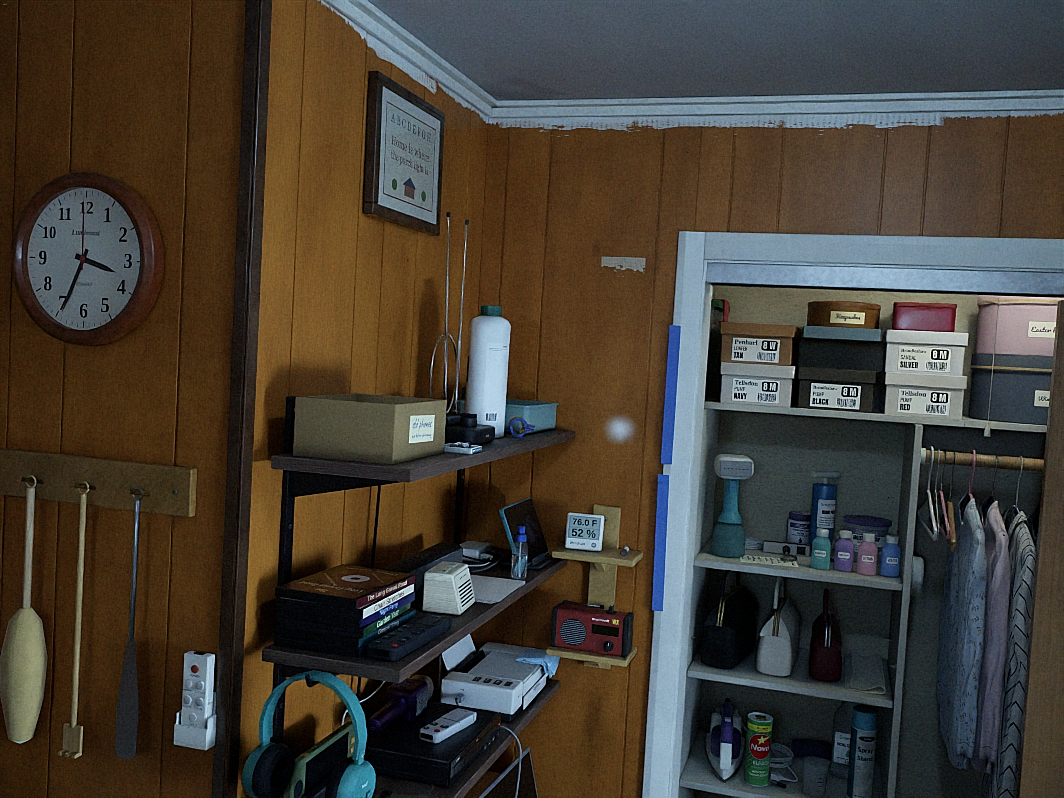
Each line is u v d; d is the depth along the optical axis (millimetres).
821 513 2868
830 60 1828
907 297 2905
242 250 1424
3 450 1546
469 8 1659
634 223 2203
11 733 1506
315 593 1469
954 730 2466
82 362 1517
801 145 2095
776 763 2901
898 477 2928
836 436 2975
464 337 2246
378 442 1430
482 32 1781
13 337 1552
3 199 1549
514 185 2280
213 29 1432
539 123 2257
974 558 2370
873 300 2932
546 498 2283
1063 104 1941
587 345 2243
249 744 1518
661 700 2210
